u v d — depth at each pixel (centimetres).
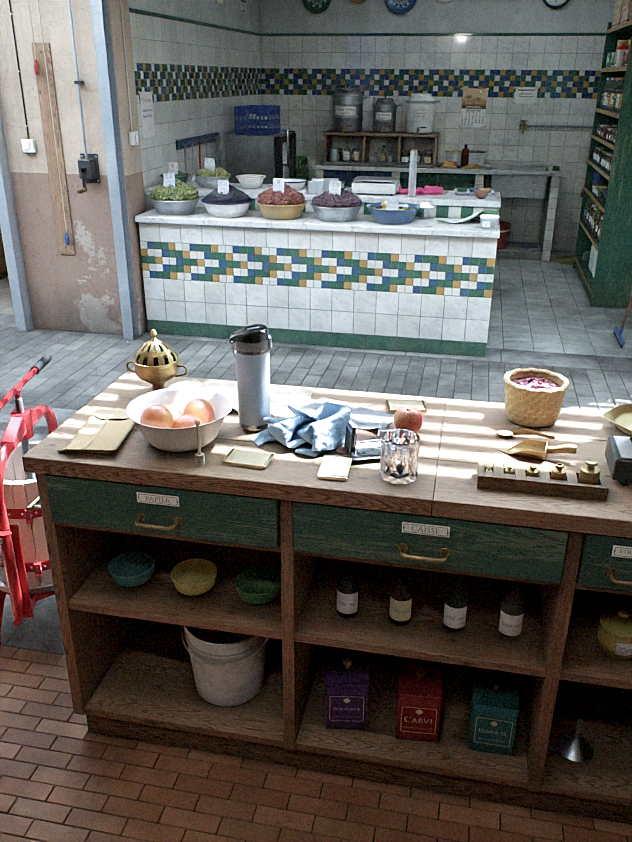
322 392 210.6
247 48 747.7
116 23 463.4
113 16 459.0
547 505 155.8
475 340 498.0
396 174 762.0
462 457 175.2
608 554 154.8
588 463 157.6
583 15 722.9
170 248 514.4
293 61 788.7
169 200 503.1
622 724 202.6
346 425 177.2
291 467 170.1
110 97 465.7
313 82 792.9
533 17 731.6
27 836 183.9
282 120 814.0
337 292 503.5
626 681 168.7
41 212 514.8
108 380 458.8
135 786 197.0
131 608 190.2
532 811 191.2
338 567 206.8
